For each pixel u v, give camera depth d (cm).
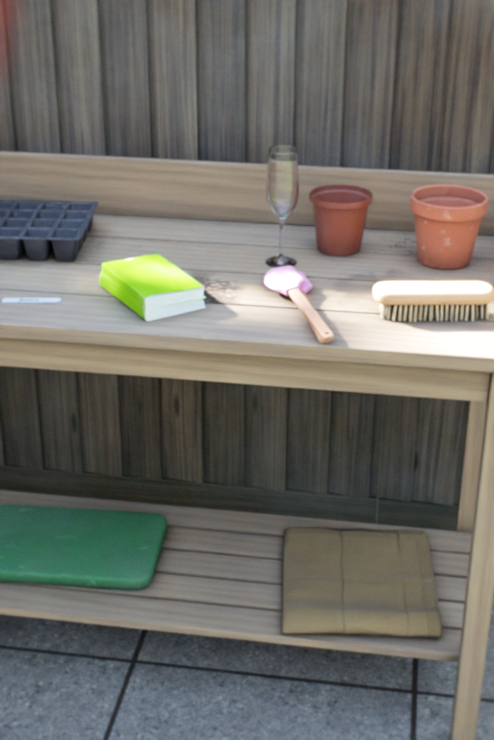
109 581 229.9
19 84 239.6
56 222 217.5
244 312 192.1
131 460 277.1
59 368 195.1
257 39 227.8
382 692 233.4
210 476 275.7
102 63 235.1
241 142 236.8
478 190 211.1
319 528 247.6
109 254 216.3
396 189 224.9
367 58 226.0
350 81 228.8
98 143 241.8
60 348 193.3
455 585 232.6
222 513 255.7
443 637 218.2
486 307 188.9
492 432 186.3
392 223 228.1
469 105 226.7
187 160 230.4
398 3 219.9
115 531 244.4
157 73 234.1
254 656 243.0
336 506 274.1
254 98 233.2
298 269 209.8
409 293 186.6
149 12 229.0
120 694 232.7
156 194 233.2
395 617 217.8
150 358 191.5
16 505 253.3
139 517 249.2
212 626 220.8
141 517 249.2
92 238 224.1
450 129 229.8
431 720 226.2
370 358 180.2
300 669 239.4
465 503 247.1
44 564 233.8
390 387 187.0
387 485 268.8
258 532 249.3
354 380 187.4
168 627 221.4
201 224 231.7
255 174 228.0
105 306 194.2
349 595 227.3
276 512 277.5
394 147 233.3
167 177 231.2
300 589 228.4
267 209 230.9
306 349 181.3
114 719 226.4
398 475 266.8
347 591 228.6
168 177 231.1
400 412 259.4
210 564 238.7
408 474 265.9
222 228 229.6
